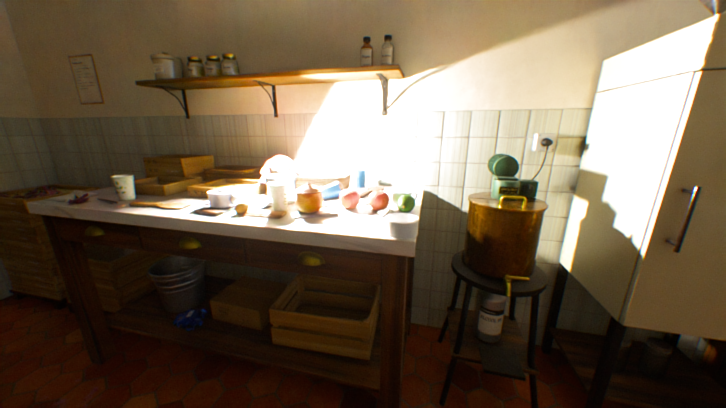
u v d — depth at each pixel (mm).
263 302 1410
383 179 1510
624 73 984
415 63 1315
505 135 1298
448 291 1586
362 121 1455
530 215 965
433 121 1364
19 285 1910
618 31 1095
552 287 1427
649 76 868
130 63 1740
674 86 775
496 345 1202
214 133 1716
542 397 1234
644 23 1069
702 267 813
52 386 1293
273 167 1450
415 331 1639
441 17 1238
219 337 1331
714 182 753
